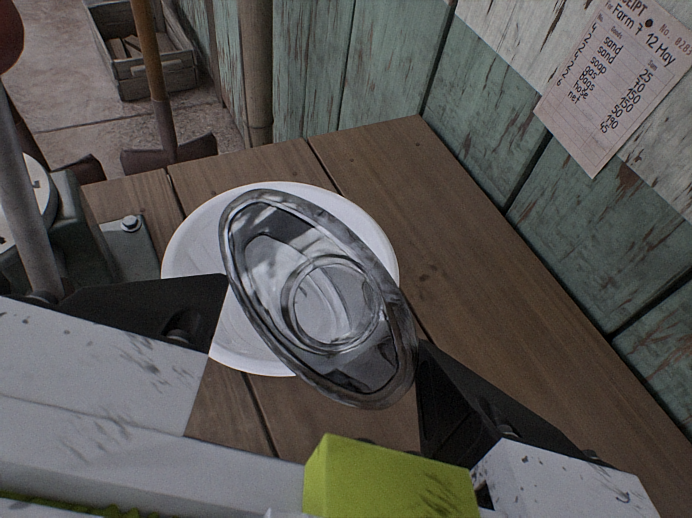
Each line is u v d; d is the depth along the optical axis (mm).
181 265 359
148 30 878
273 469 82
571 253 472
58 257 312
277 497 78
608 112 390
